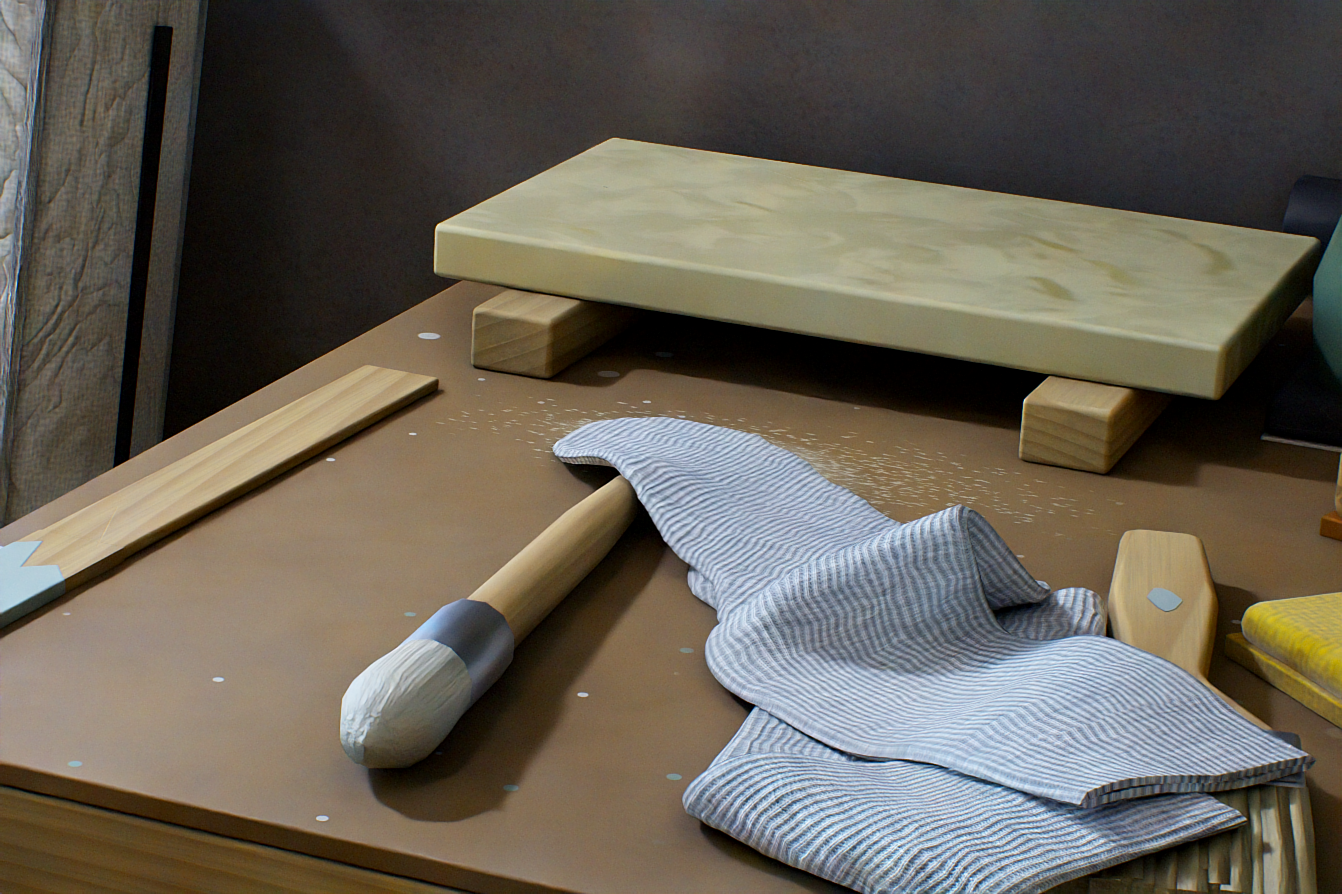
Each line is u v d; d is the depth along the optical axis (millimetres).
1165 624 830
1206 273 1066
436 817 733
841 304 1028
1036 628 827
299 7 1392
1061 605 843
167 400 1470
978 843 693
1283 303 1067
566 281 1061
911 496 958
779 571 872
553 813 738
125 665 806
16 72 1249
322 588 863
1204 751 732
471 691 774
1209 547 930
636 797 749
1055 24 1274
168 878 741
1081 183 1287
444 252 1075
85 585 856
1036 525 940
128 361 1312
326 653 821
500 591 816
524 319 1043
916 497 957
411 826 728
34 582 844
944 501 955
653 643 838
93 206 1278
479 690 780
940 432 1017
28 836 752
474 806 740
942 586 812
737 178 1154
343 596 858
